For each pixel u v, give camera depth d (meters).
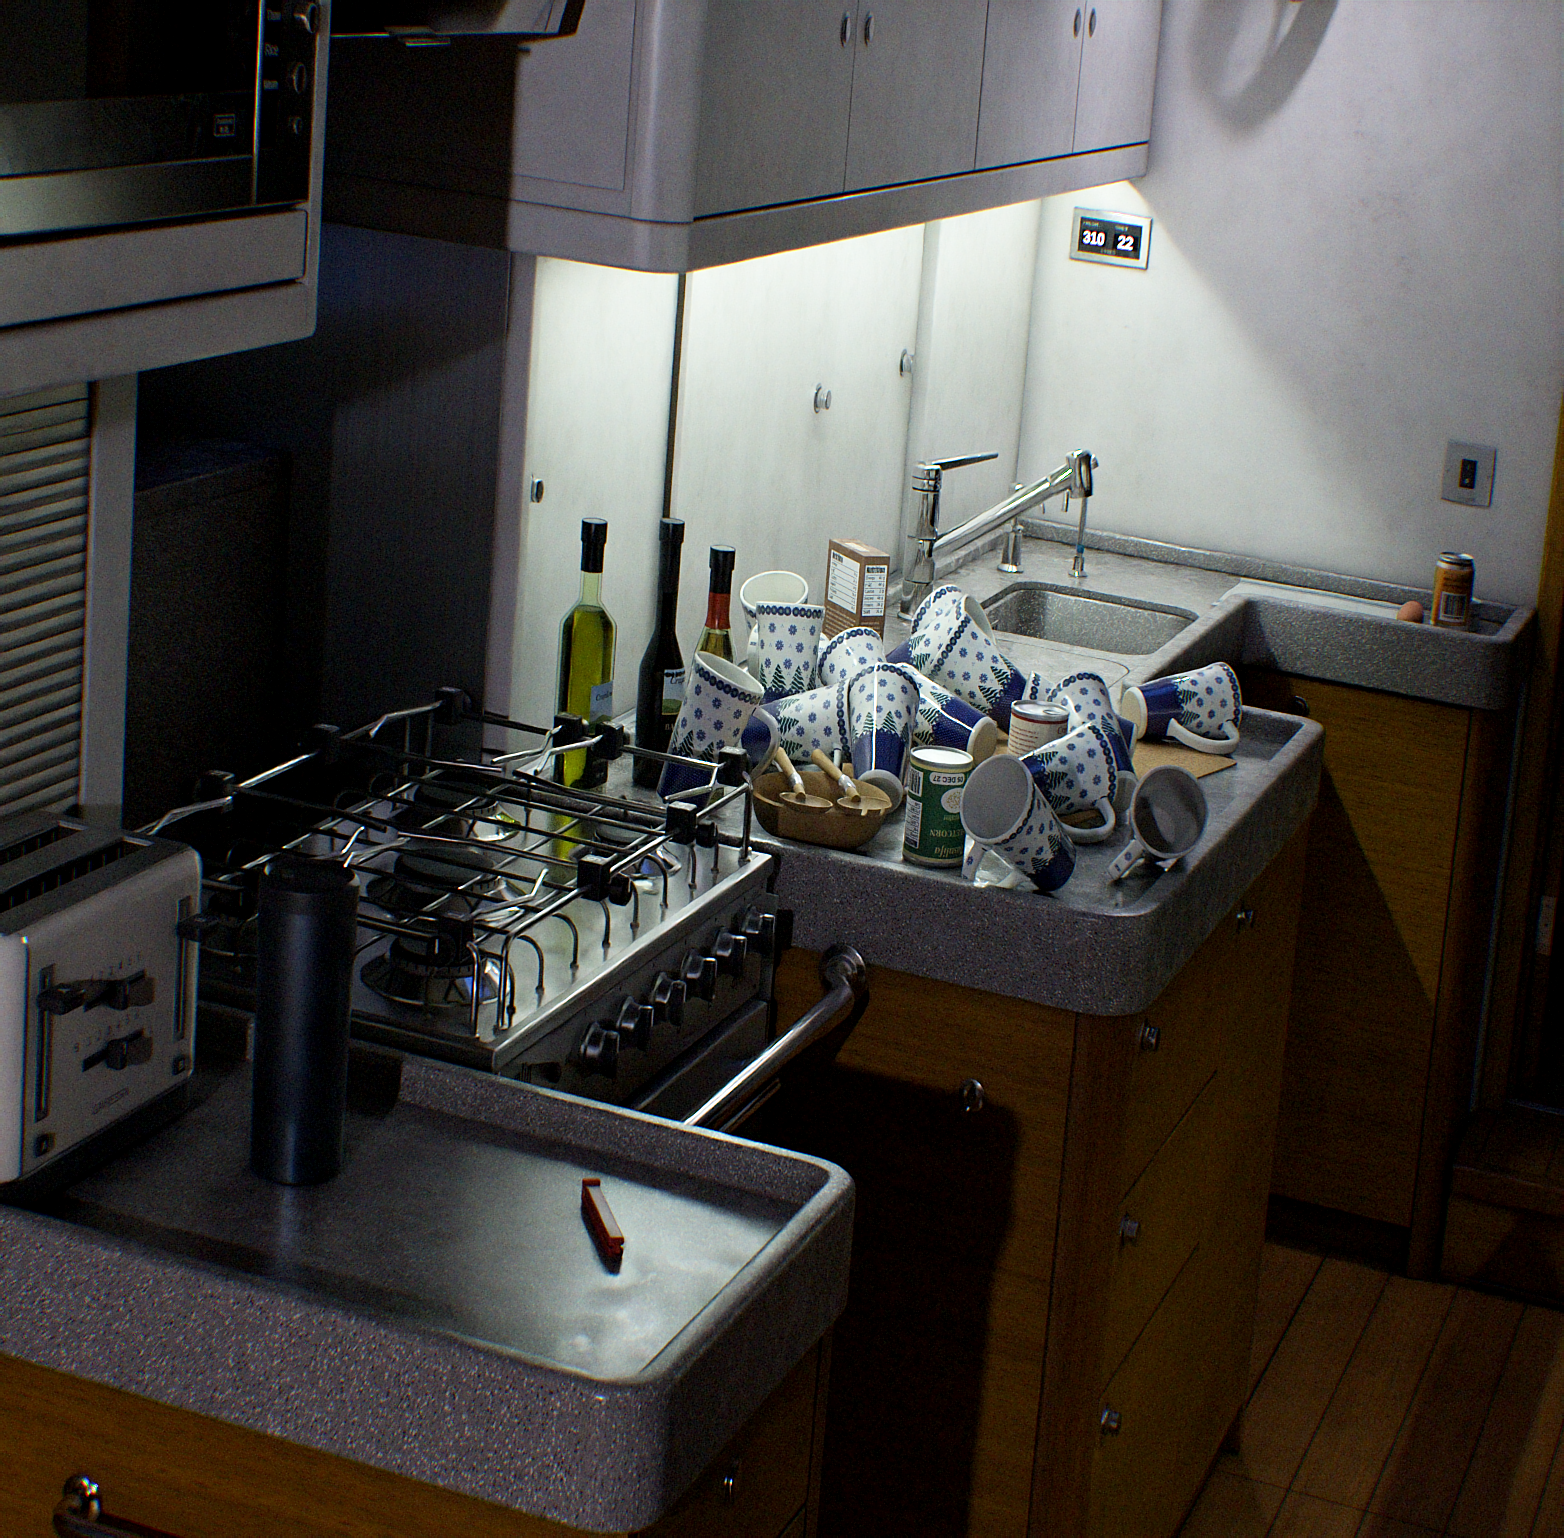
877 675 4.098
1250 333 5.709
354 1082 2.995
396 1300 2.572
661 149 3.655
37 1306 2.560
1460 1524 4.687
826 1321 2.780
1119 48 5.427
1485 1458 4.900
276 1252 2.634
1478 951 5.564
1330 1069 5.518
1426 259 5.579
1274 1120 4.726
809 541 4.831
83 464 2.947
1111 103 5.426
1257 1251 4.739
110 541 2.991
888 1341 3.819
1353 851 5.446
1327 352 5.665
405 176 3.769
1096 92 5.324
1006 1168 3.731
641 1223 2.768
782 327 4.591
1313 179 5.628
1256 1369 5.113
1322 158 5.617
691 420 4.303
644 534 4.258
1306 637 5.404
